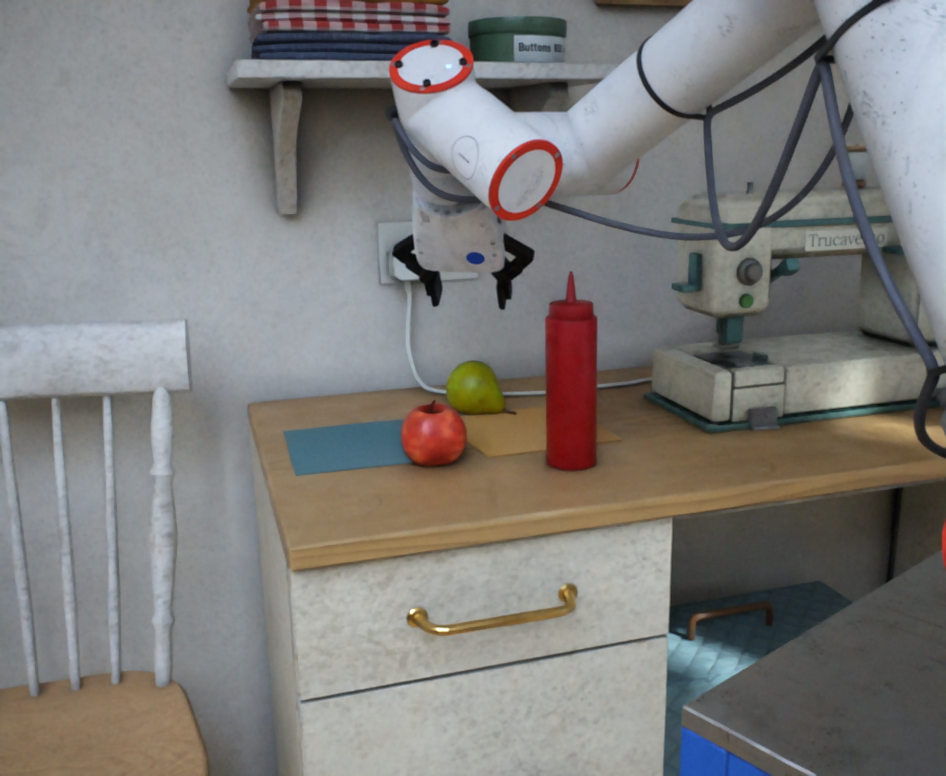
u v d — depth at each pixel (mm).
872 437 1113
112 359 1139
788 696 624
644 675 1002
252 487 1366
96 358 1137
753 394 1148
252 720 1457
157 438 1153
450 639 920
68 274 1223
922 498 1655
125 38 1177
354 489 972
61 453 1153
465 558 903
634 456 1059
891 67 491
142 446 1305
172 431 1162
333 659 887
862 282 1305
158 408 1151
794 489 986
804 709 610
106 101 1187
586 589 953
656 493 948
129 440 1298
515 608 933
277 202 1272
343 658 890
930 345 1254
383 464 1043
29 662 1163
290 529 873
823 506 1691
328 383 1362
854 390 1193
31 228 1197
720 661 1414
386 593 887
